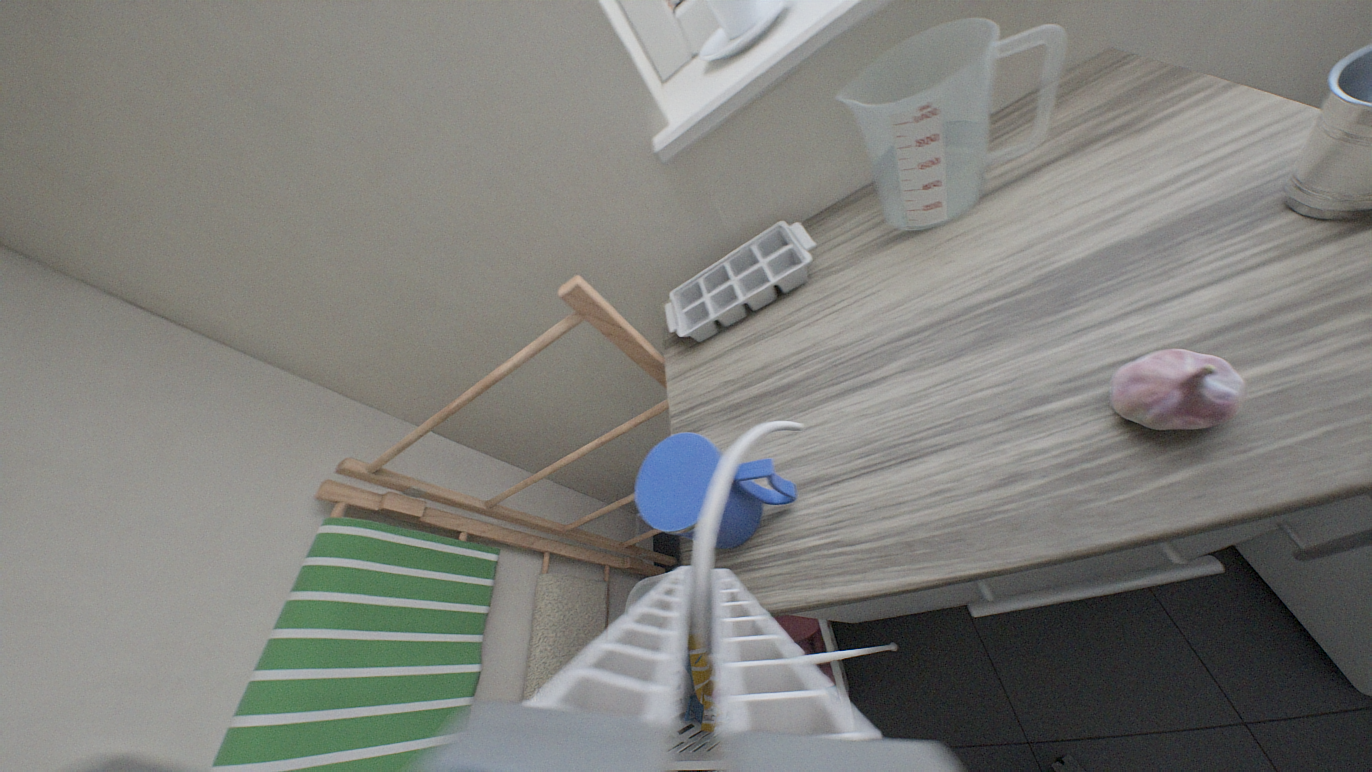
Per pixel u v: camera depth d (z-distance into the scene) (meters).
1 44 0.308
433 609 0.664
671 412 0.494
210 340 0.605
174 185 0.423
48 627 0.383
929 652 0.867
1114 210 0.314
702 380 0.492
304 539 0.613
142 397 0.515
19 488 0.400
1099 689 0.697
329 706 0.503
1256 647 0.614
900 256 0.416
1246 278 0.243
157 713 0.423
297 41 0.340
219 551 0.525
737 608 0.092
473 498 0.786
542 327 0.657
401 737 0.555
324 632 0.530
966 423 0.300
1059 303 0.304
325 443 0.693
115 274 0.500
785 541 0.334
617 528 1.322
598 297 0.465
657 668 0.064
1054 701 0.722
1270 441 0.204
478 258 0.542
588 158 0.450
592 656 0.064
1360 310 0.205
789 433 0.385
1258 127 0.279
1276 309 0.227
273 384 0.658
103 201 0.425
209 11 0.316
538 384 0.779
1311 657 0.574
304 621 0.522
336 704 0.510
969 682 0.805
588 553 1.075
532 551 0.990
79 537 0.425
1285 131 0.267
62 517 0.419
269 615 0.543
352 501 0.645
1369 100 0.209
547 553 0.959
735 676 0.063
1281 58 0.409
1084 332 0.284
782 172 0.483
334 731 0.499
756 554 0.342
